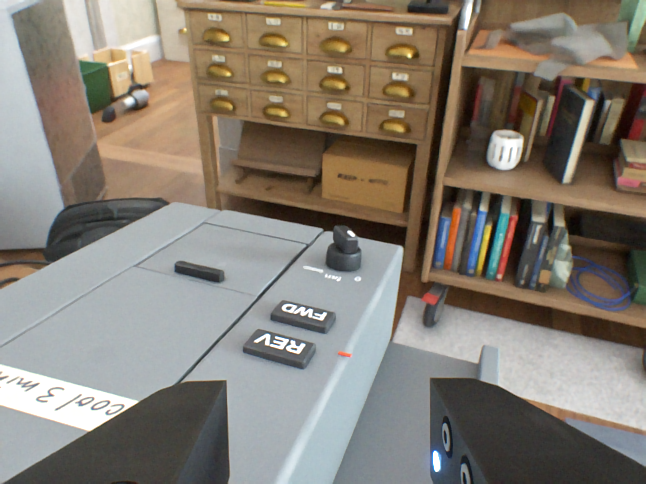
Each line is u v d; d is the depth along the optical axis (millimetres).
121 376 213
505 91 1595
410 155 1799
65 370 214
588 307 1394
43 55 1741
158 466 89
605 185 1328
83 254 314
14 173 1774
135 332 242
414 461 282
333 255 313
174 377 215
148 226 360
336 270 316
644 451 333
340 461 271
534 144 1553
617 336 1576
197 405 114
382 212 1811
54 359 220
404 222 1756
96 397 200
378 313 300
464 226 1440
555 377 1432
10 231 1893
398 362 363
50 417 189
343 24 1482
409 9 1418
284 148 1972
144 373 216
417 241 1766
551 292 1446
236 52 1643
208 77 1724
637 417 1322
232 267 310
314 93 1622
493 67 1186
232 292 283
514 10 1683
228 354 232
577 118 1249
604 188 1313
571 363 1475
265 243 346
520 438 96
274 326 255
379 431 301
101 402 198
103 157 2672
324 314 260
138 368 219
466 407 110
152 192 2350
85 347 229
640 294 1389
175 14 4115
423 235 2052
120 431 103
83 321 248
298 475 187
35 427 185
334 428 236
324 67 1568
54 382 207
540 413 107
